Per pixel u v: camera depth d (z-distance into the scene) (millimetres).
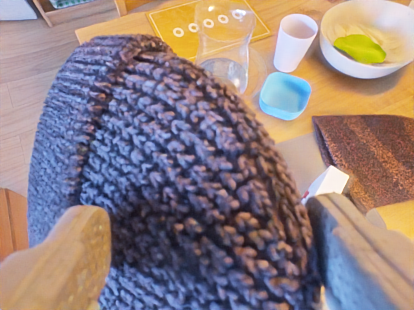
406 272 59
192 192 87
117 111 115
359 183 493
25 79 1583
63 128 123
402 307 54
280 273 80
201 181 86
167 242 89
